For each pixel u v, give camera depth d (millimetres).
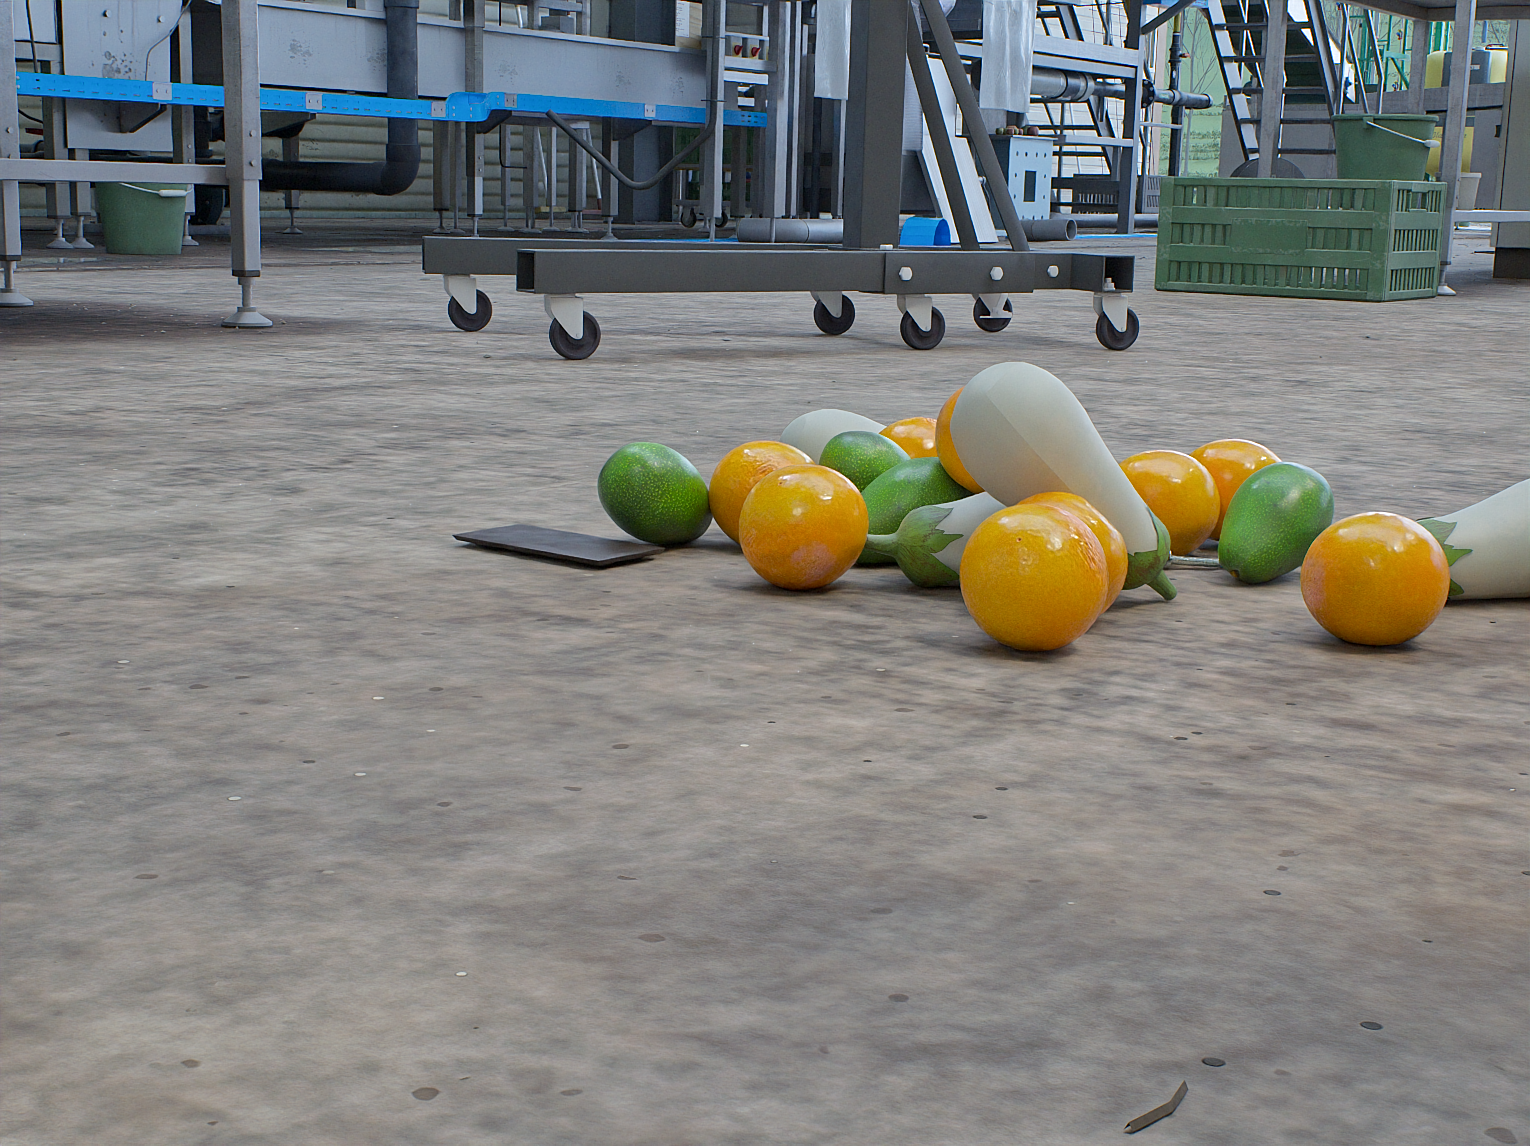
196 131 8065
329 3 11739
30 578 1221
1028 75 10145
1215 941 674
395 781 829
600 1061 570
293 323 3372
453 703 955
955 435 1202
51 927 661
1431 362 3148
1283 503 1289
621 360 2829
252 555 1313
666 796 818
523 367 2685
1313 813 817
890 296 4717
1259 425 2214
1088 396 2487
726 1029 593
